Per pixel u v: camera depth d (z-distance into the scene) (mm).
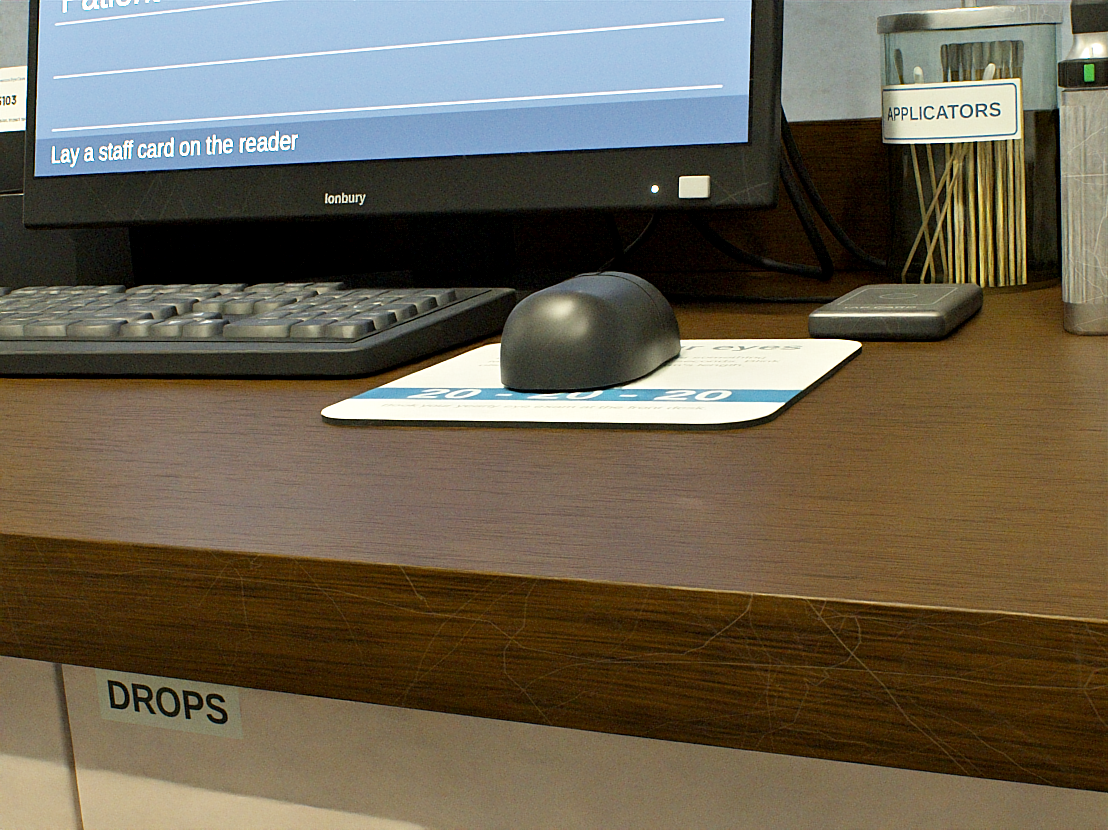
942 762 391
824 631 398
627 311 681
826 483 506
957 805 434
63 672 570
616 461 554
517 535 470
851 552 432
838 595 397
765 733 410
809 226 953
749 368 695
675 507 490
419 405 661
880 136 1007
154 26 1020
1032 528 443
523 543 462
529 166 896
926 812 438
